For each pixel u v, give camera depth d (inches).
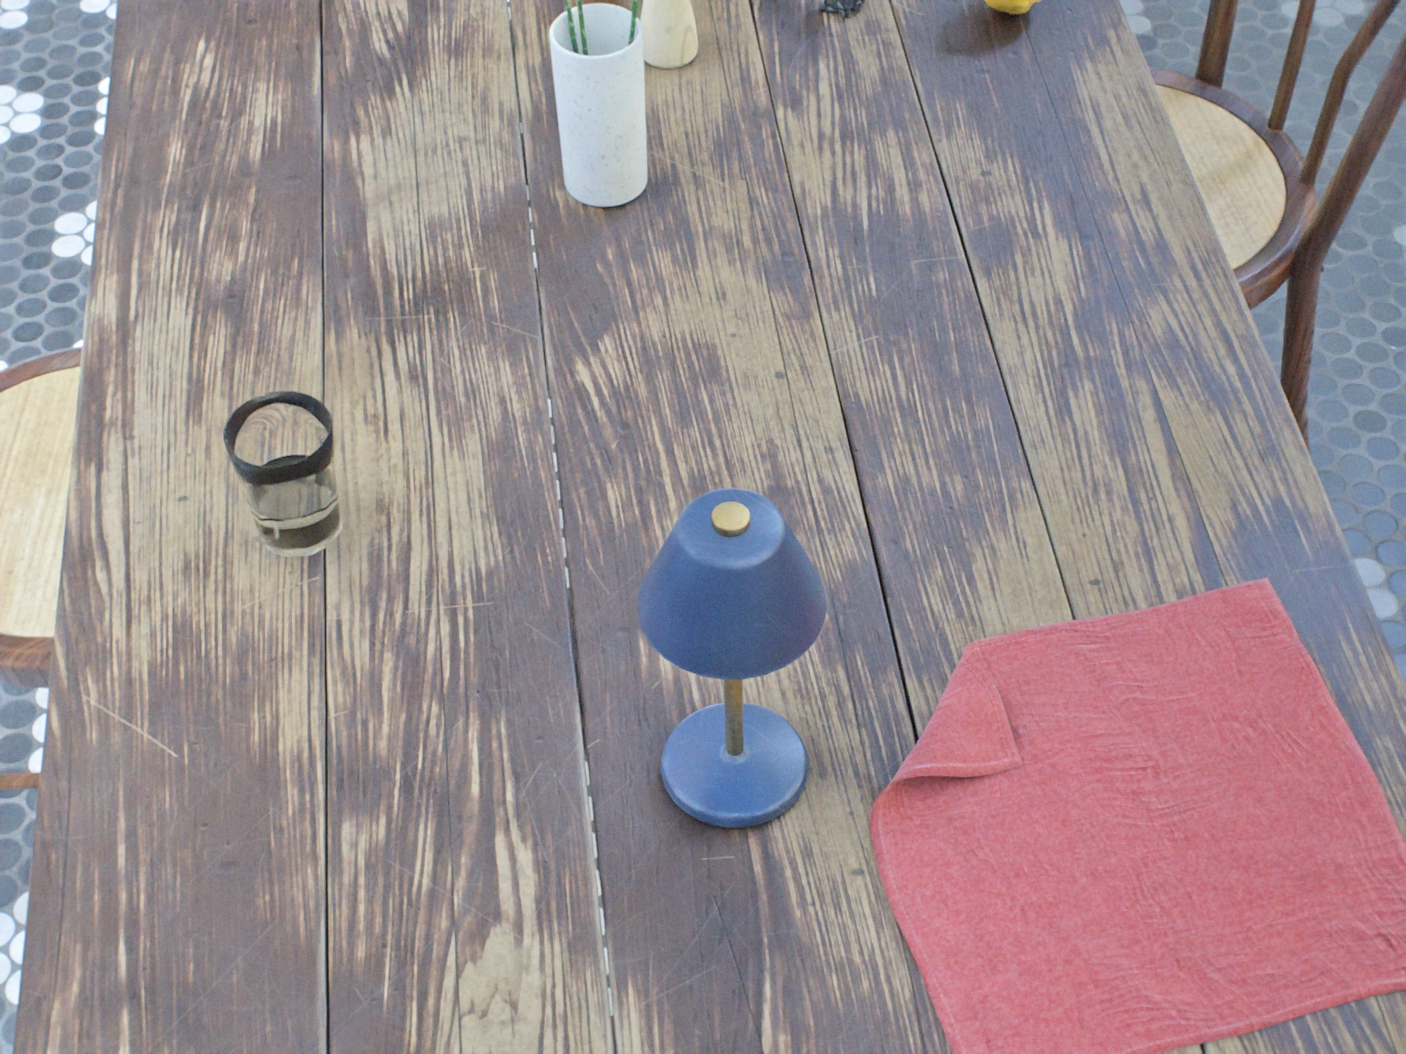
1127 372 65.99
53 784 56.81
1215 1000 51.91
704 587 49.39
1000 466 63.55
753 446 64.29
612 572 61.19
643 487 63.30
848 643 59.34
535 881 54.54
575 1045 51.52
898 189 71.85
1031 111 74.39
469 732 57.62
